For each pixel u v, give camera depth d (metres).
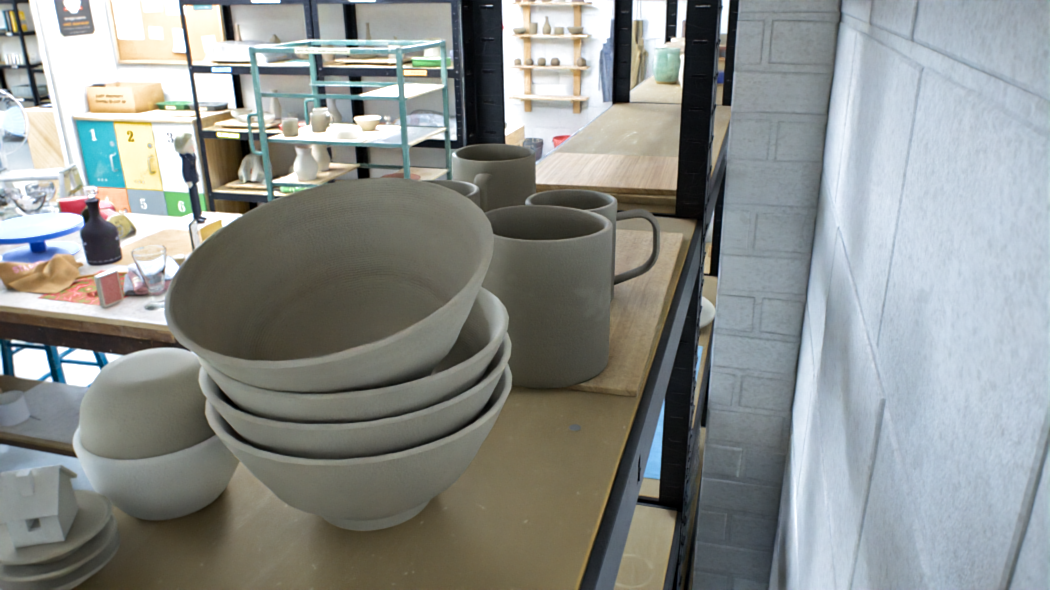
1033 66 0.305
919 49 0.556
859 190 0.789
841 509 0.704
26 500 0.367
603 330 0.574
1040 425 0.267
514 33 8.025
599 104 8.059
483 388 0.387
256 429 0.360
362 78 4.980
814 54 1.194
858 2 0.944
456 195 0.422
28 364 3.921
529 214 0.610
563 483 0.467
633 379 0.577
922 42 0.535
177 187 5.077
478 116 1.020
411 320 0.443
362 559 0.406
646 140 1.486
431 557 0.407
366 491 0.375
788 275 1.327
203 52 5.191
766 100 1.236
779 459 1.454
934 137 0.470
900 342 0.515
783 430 1.434
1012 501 0.287
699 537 1.562
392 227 0.448
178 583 0.389
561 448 0.503
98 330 2.106
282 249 0.439
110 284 2.150
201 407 0.422
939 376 0.408
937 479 0.392
